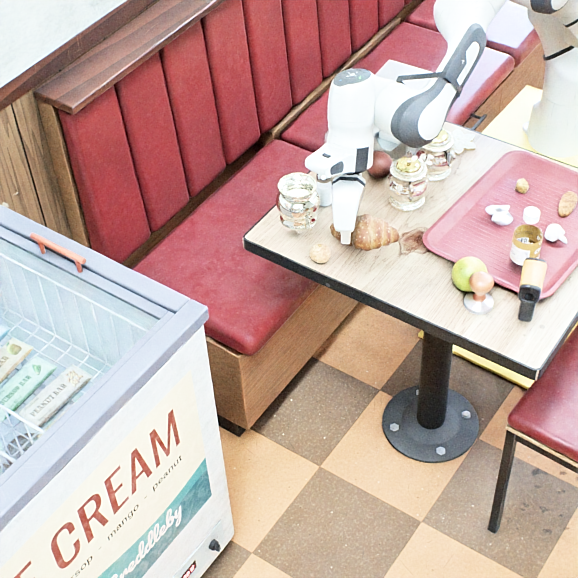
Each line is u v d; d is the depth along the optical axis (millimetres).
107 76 2293
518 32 3263
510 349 1986
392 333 3027
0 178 2299
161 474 2060
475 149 2410
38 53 2244
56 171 2432
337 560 2525
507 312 2052
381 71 2349
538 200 2273
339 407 2848
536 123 2506
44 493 1731
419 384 2675
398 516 2603
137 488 1998
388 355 2969
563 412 2226
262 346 2474
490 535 2554
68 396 2136
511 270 2128
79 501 1835
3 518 1659
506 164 2351
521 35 3251
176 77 2517
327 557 2532
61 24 2267
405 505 2624
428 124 1871
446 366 2575
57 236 2102
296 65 2945
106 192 2450
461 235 2207
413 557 2522
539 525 2567
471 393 2861
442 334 2039
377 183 2341
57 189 2476
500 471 2376
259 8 2702
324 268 2160
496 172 2329
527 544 2532
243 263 2598
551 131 2472
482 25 1925
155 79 2455
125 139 2443
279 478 2697
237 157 2860
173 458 2076
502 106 3375
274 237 2233
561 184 2307
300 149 2908
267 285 2540
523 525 2569
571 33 2265
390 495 2646
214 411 2152
